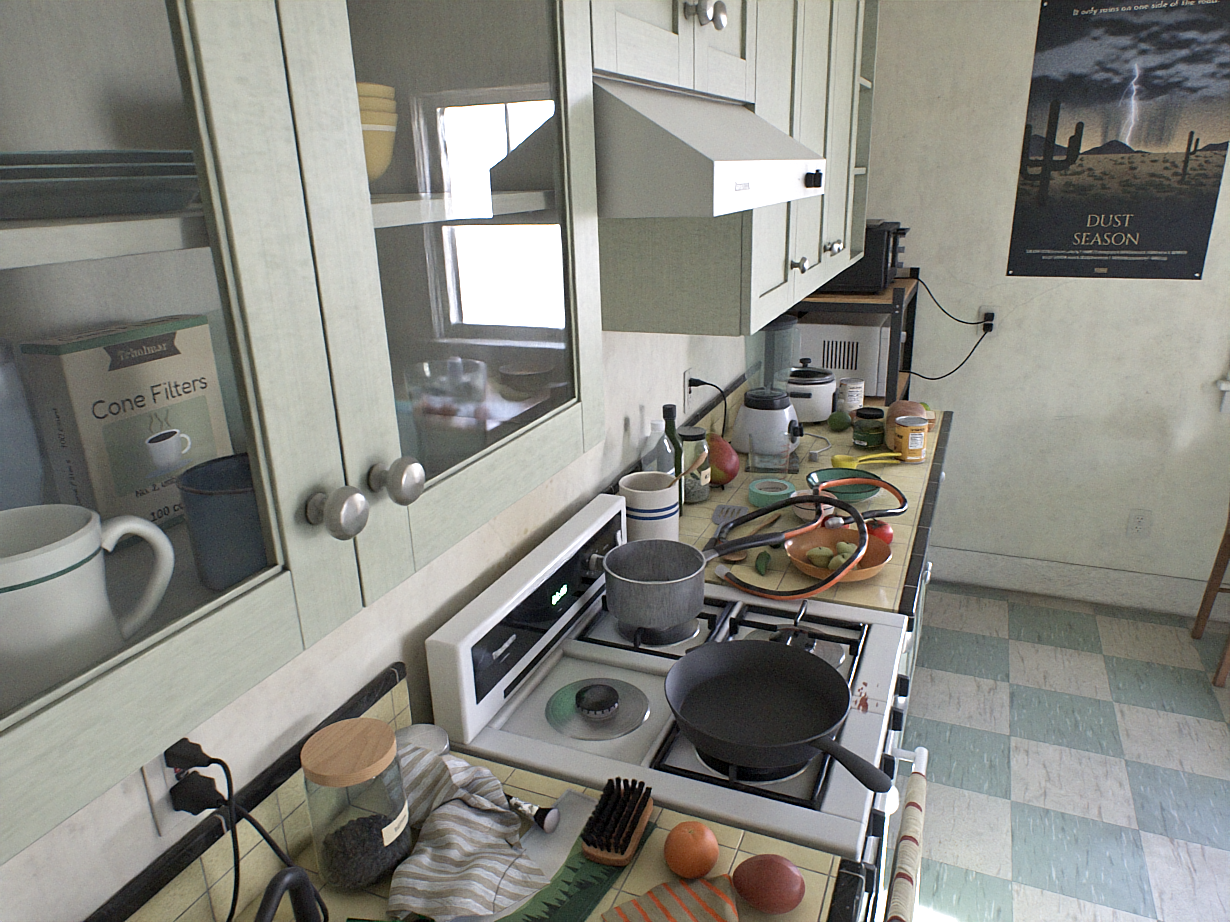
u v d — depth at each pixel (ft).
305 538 1.753
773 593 5.244
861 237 8.877
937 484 7.059
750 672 4.329
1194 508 10.368
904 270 10.824
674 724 4.160
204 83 1.432
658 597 4.725
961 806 7.707
